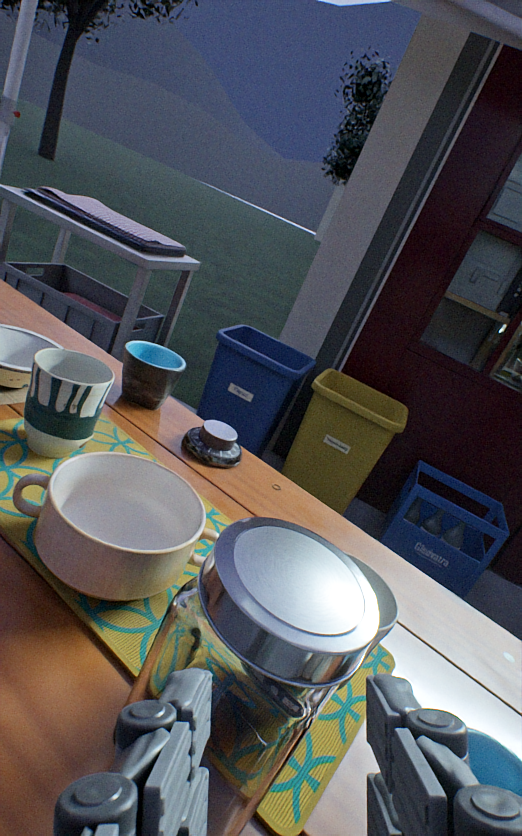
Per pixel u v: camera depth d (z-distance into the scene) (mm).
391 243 2203
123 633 384
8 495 463
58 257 2530
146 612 410
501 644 572
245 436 2178
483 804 95
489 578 2342
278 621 246
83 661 355
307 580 281
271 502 643
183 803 119
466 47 1960
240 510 599
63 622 376
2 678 324
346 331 2348
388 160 2133
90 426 531
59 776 289
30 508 419
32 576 401
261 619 242
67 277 2551
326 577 291
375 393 2269
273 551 292
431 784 103
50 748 300
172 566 395
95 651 366
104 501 480
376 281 2257
